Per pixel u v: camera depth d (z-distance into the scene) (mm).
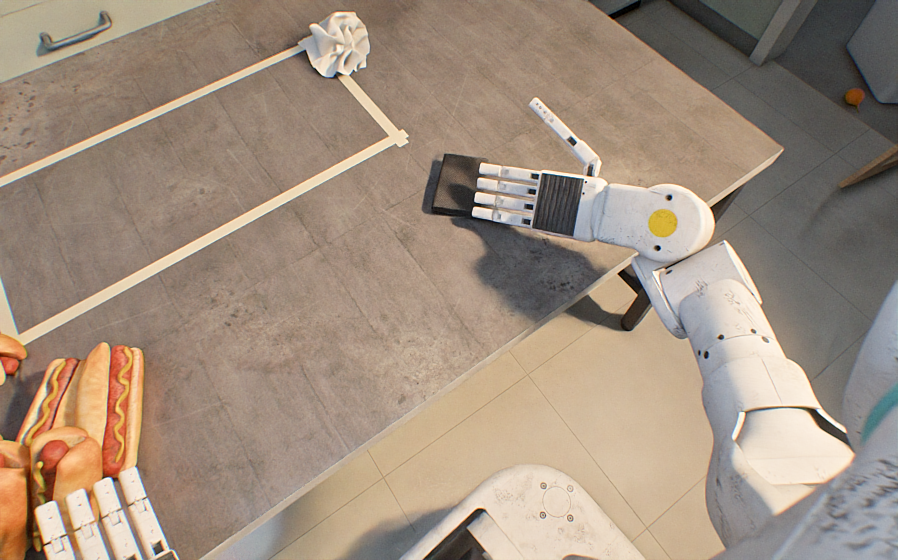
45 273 705
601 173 784
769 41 1877
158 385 629
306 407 616
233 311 676
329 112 847
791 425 419
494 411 1337
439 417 1330
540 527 867
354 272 704
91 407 556
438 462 1277
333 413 612
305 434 601
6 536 484
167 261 713
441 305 679
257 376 634
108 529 438
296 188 772
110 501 448
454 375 634
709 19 2038
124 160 801
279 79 886
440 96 864
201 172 788
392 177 782
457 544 815
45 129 833
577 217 641
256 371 637
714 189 770
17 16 910
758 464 401
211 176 784
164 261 713
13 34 925
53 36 962
